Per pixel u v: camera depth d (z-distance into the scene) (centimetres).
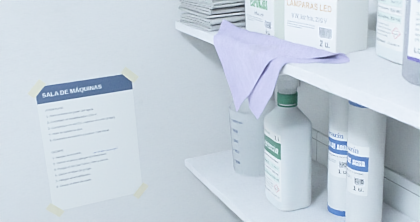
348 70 81.3
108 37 126.5
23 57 120.4
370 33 104.8
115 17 125.9
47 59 122.5
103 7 124.3
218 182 125.1
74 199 133.7
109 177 135.7
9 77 120.4
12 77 120.7
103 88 129.1
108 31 126.1
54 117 126.4
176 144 140.6
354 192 99.6
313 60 87.2
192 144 142.4
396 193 109.9
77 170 132.0
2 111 121.8
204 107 140.9
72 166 131.3
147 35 130.0
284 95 106.7
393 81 75.2
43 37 120.9
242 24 115.5
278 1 100.6
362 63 84.7
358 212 100.4
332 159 106.5
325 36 90.9
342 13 88.3
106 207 137.8
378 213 100.8
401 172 108.7
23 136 125.0
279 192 110.5
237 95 101.1
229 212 152.6
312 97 132.2
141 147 137.1
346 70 81.4
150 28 129.8
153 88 134.1
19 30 118.6
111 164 135.0
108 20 125.5
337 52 89.8
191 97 138.7
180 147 141.3
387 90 71.6
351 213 101.4
